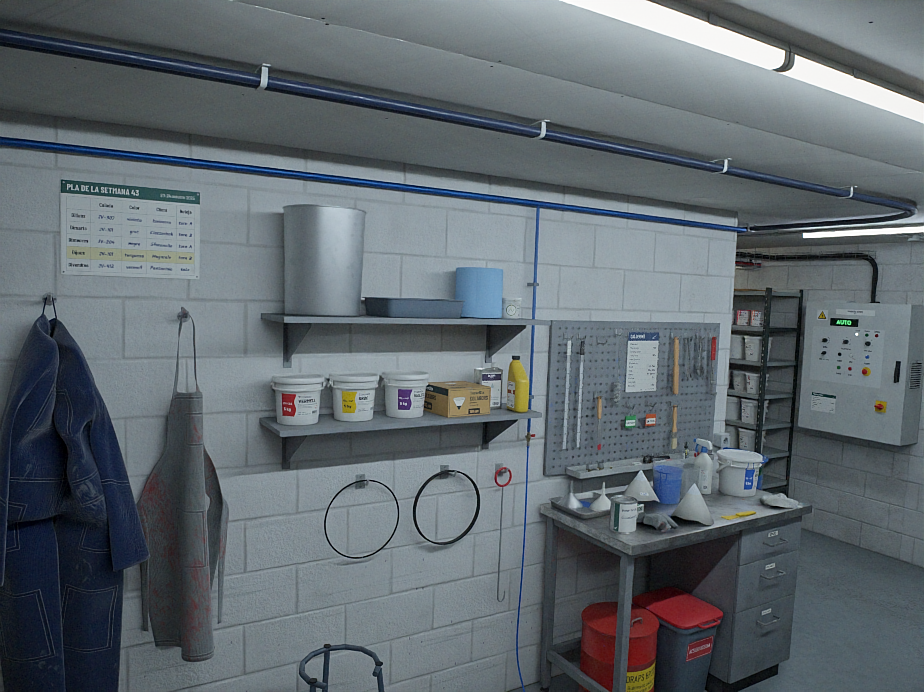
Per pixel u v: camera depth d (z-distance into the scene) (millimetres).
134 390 2275
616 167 2641
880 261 5148
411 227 2750
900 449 5033
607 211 3203
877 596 4384
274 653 2602
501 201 2906
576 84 1634
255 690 2575
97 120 2135
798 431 5750
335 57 1500
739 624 3131
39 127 2070
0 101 1925
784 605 3305
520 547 3171
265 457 2523
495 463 3059
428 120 2028
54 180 2103
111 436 2124
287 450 2535
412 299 2476
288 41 1409
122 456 2149
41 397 1979
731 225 3739
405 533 2853
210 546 2443
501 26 1295
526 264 3055
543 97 1752
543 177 2924
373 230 2667
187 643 2217
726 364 3813
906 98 1540
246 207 2413
